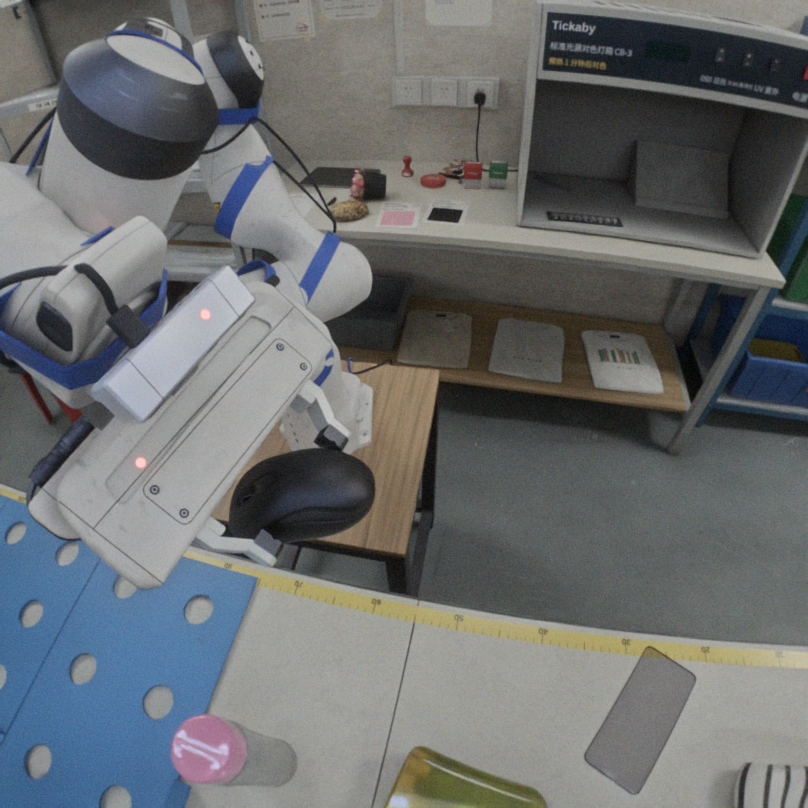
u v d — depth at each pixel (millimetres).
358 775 418
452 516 1560
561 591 1351
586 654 488
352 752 434
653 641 487
